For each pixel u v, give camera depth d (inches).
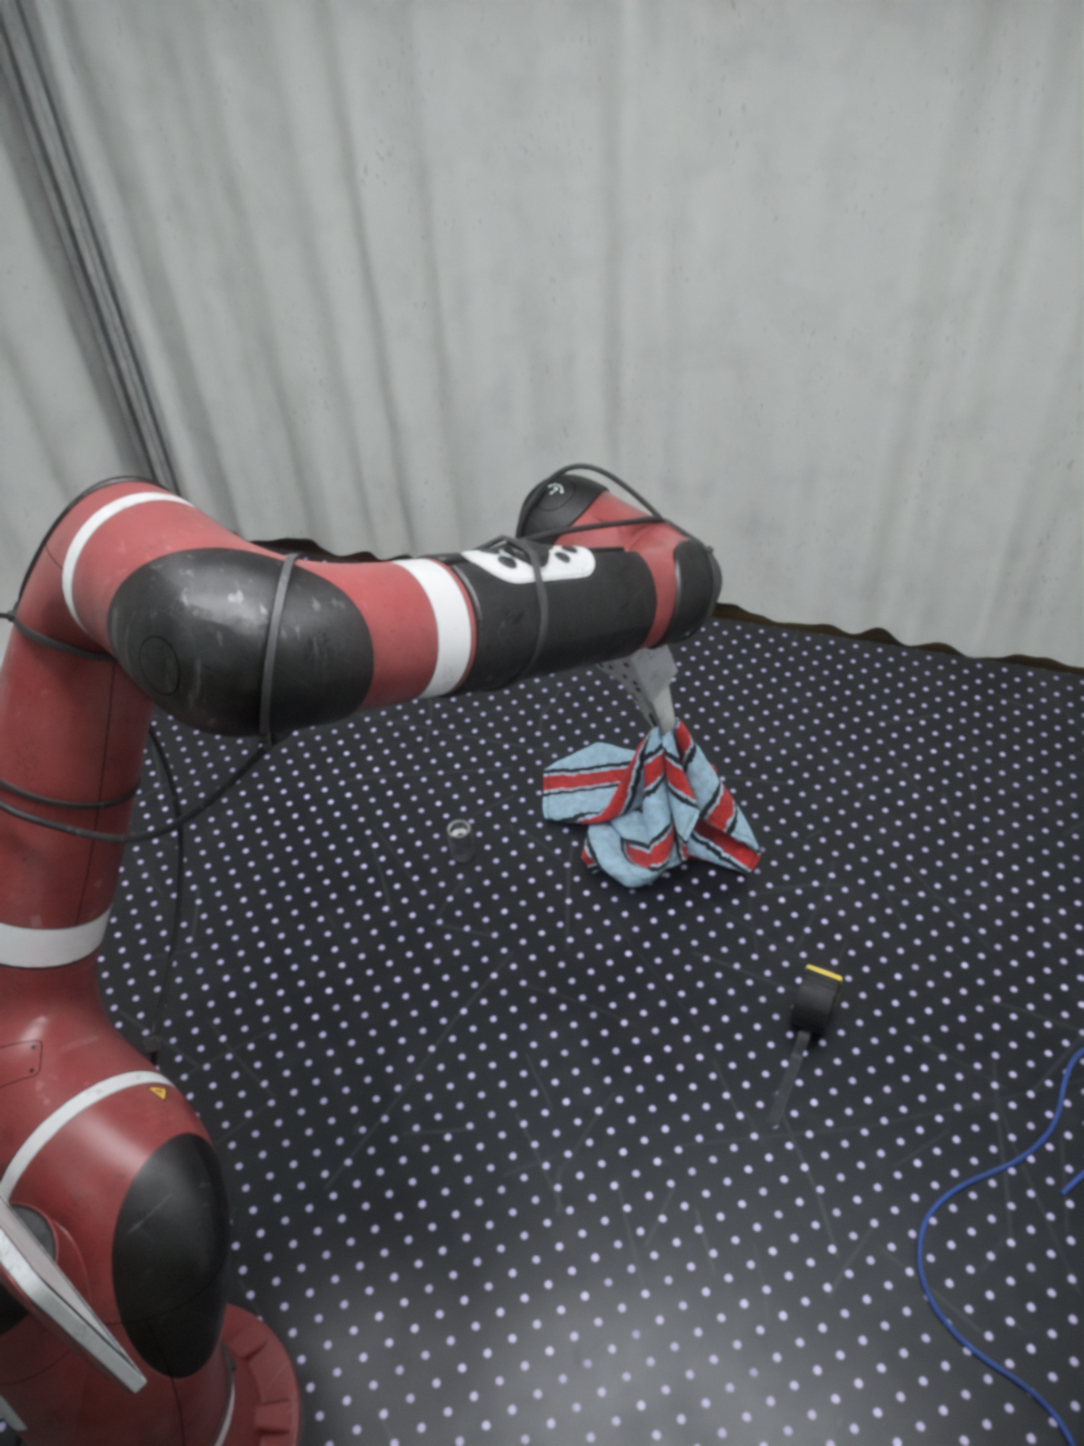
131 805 30.44
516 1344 37.45
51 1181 27.08
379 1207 40.97
